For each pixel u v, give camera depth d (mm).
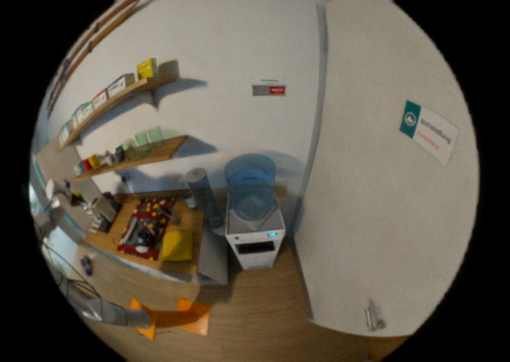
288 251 1366
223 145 715
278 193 999
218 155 751
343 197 522
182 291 955
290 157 807
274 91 549
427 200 128
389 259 223
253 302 925
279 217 706
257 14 282
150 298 776
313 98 578
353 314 270
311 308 699
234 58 434
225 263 1127
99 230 555
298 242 1150
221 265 979
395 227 232
